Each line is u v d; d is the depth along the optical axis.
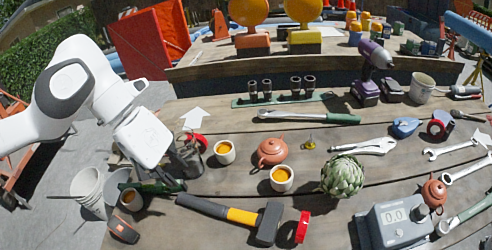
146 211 0.519
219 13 1.231
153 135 0.384
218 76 0.984
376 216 0.365
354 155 0.585
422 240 0.327
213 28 1.295
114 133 0.340
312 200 0.500
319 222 0.450
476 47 2.477
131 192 0.522
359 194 0.485
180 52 1.450
